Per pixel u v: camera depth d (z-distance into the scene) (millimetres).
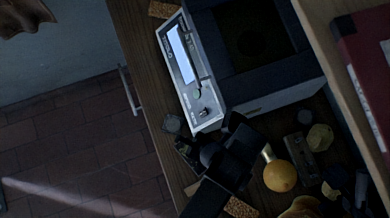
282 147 1038
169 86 1084
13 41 1413
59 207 1874
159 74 1093
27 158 1932
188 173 1027
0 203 1871
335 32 519
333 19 514
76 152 1934
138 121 1964
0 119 1980
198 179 1023
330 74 522
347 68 517
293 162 1020
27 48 1492
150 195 1878
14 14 1127
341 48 517
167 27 1009
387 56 500
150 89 1083
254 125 1054
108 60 1836
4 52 1462
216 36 863
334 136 1043
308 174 981
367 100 489
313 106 1063
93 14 1426
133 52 1110
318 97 1068
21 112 1987
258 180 1020
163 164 1034
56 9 1320
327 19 537
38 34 1427
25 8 1119
